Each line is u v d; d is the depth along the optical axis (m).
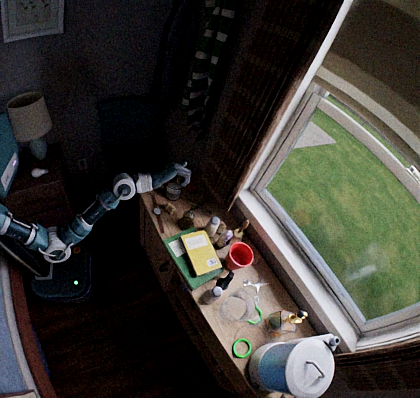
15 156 0.460
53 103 0.936
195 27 0.808
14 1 0.366
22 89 0.742
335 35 0.409
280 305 0.750
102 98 1.119
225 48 0.733
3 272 0.704
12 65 0.606
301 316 0.564
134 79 1.141
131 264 1.373
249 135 0.659
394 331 0.421
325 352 0.419
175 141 1.367
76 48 0.778
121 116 1.217
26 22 0.491
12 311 0.635
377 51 0.319
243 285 0.776
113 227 1.521
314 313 0.698
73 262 1.030
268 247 0.862
